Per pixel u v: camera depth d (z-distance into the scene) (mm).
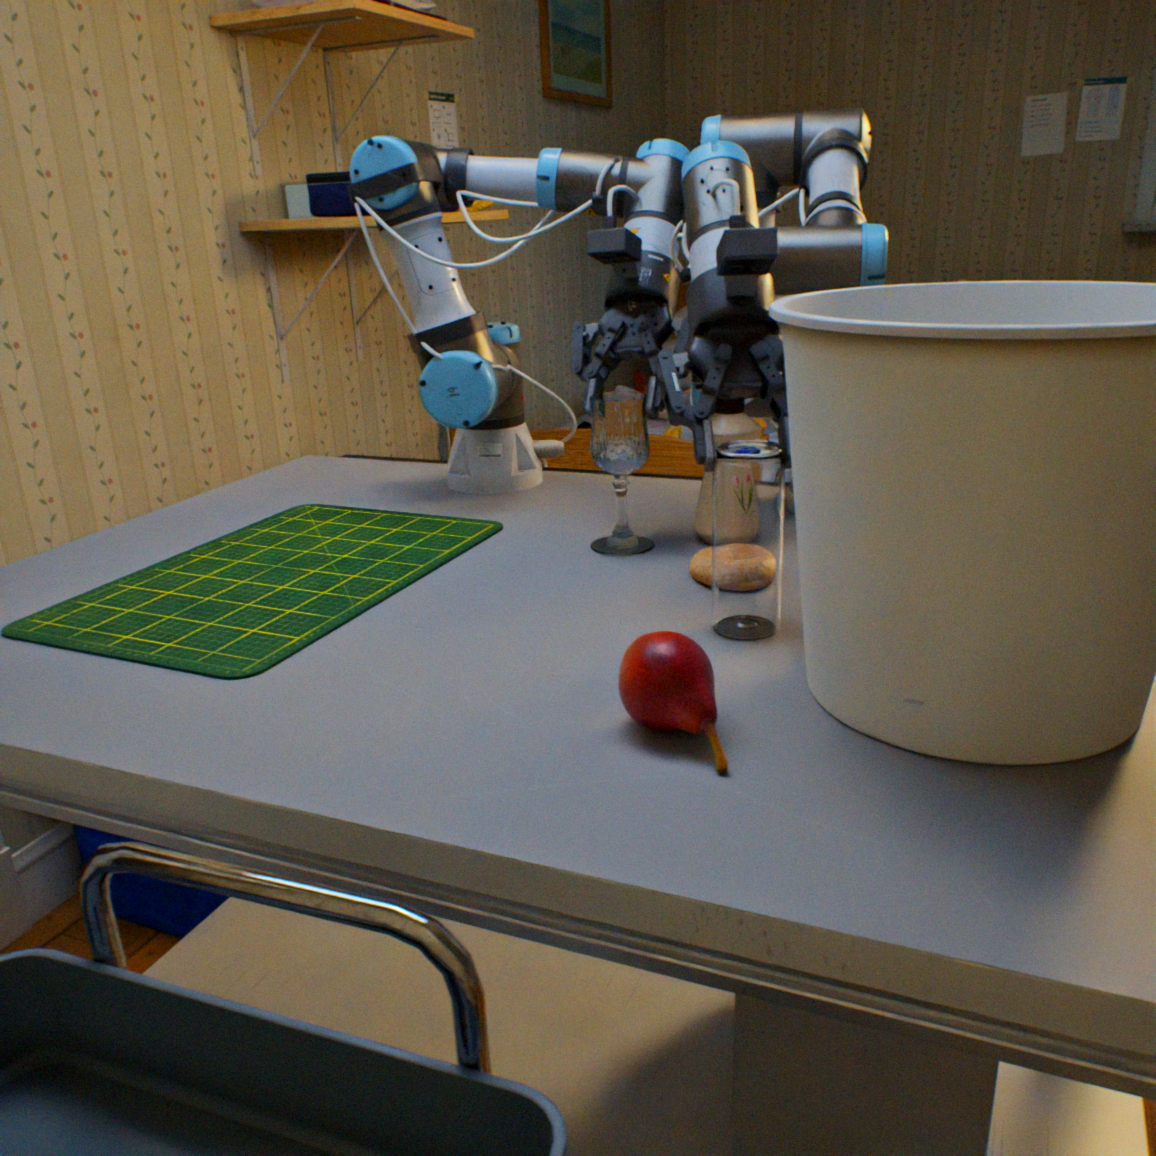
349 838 630
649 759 681
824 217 972
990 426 565
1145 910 520
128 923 1825
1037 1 3781
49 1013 594
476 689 790
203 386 2100
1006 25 3842
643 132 4217
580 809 628
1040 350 541
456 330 1162
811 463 667
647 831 603
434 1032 1247
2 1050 587
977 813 607
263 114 2179
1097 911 521
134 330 1924
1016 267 4096
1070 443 560
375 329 2631
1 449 1697
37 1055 599
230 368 2166
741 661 819
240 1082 551
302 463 1539
